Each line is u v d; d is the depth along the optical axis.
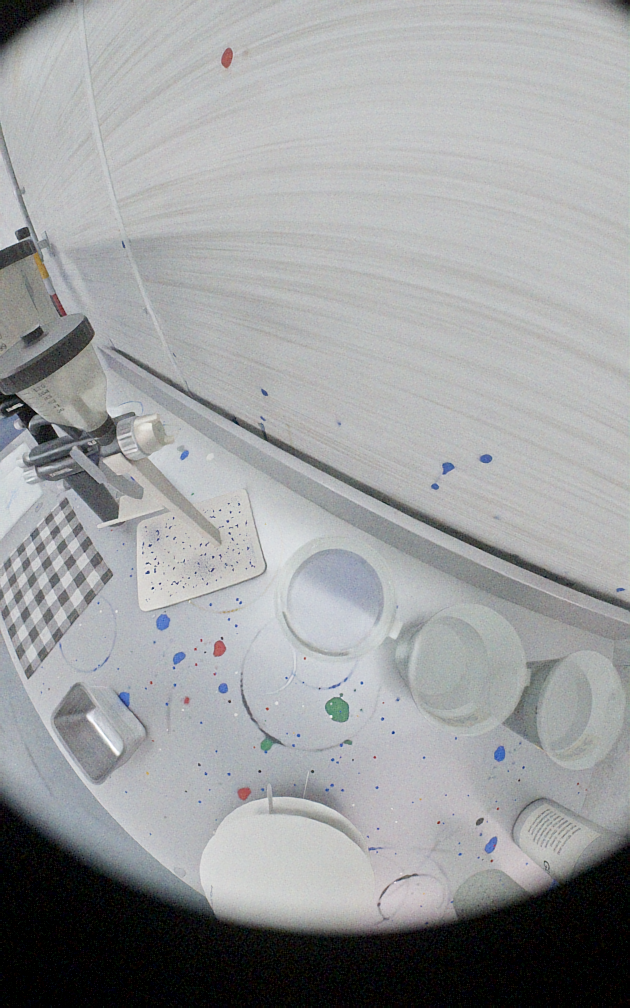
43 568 0.250
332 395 0.244
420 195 0.105
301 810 0.100
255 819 0.083
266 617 0.268
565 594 0.215
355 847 0.069
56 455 0.130
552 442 0.153
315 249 0.154
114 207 0.207
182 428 0.471
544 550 0.227
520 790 0.114
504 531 0.242
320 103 0.088
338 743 0.176
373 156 0.100
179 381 0.429
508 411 0.159
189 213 0.177
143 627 0.237
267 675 0.223
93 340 0.695
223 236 0.179
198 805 0.107
